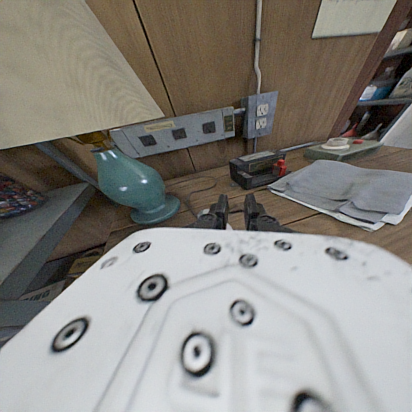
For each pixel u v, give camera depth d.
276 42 0.302
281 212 0.270
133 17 0.228
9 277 0.162
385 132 1.191
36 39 0.089
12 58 0.087
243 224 0.260
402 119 0.901
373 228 0.203
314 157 0.428
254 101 0.341
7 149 0.305
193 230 0.056
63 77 0.100
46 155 0.334
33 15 0.087
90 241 0.614
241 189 0.361
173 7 0.232
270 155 0.346
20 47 0.087
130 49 0.252
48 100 0.100
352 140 0.431
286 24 0.286
